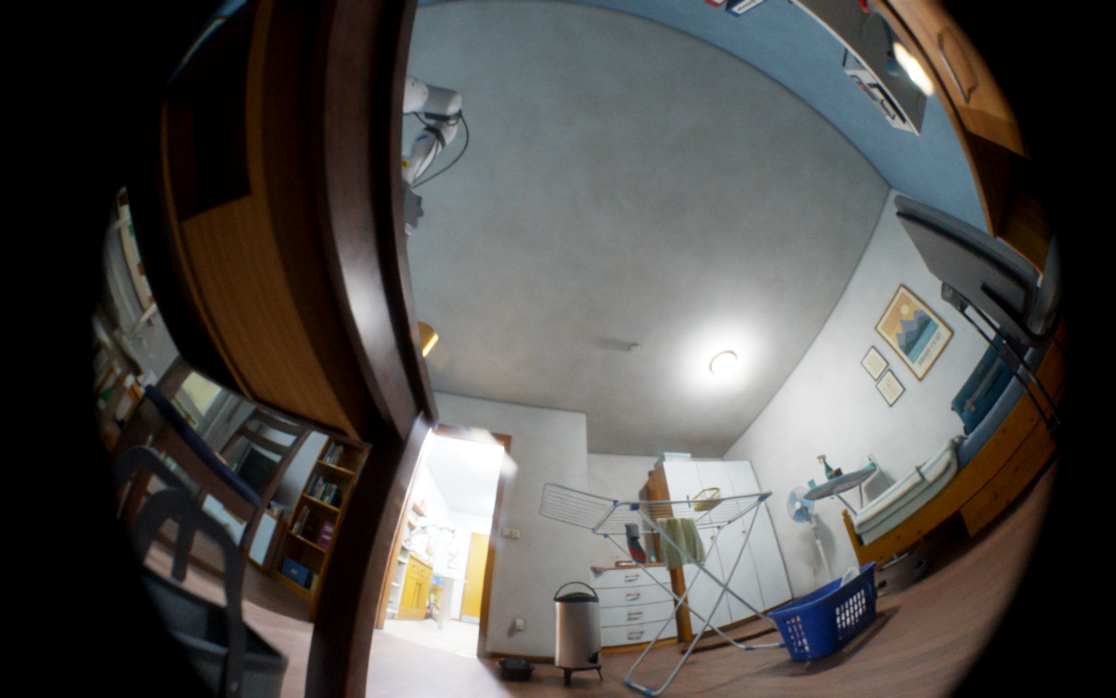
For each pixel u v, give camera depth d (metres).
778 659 0.594
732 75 1.164
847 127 1.080
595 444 3.711
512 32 1.033
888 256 1.560
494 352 2.670
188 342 0.299
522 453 2.700
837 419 2.147
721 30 0.835
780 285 2.201
